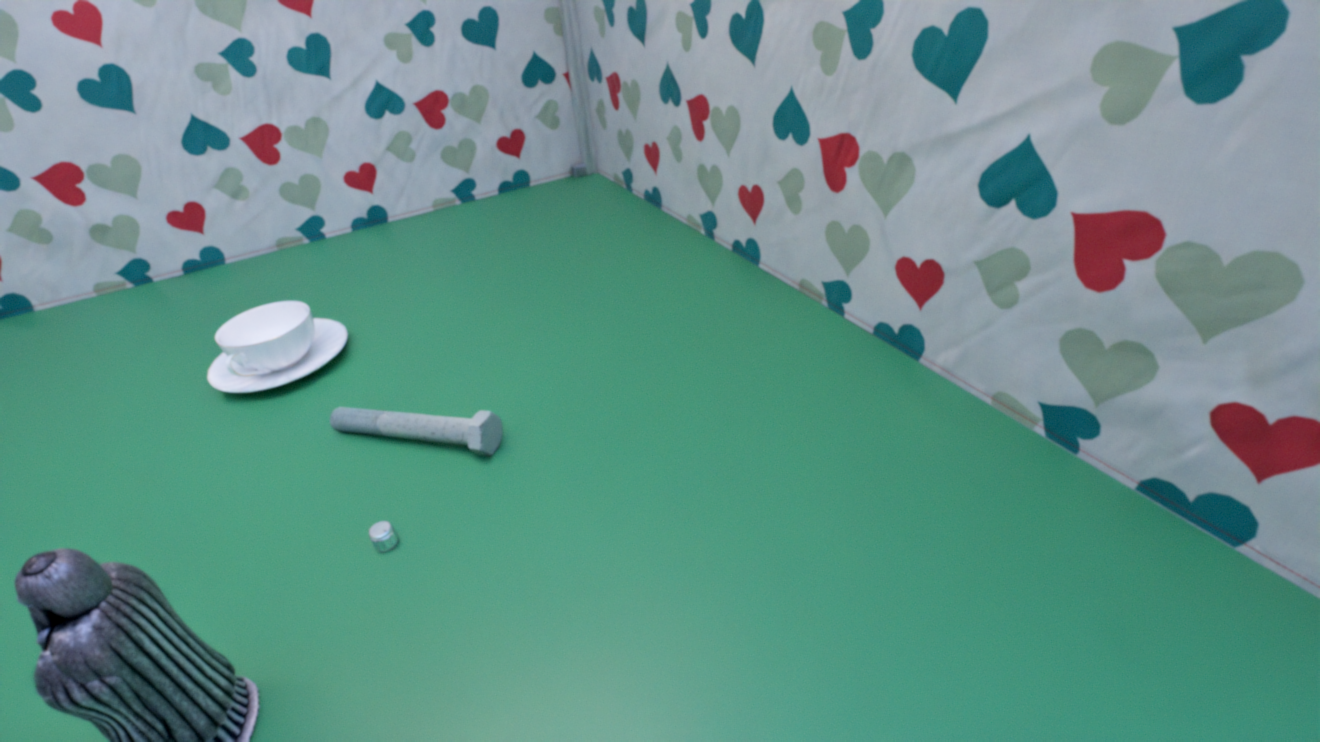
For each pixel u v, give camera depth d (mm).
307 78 800
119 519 458
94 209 772
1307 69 260
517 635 348
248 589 393
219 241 848
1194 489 354
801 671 314
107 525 455
